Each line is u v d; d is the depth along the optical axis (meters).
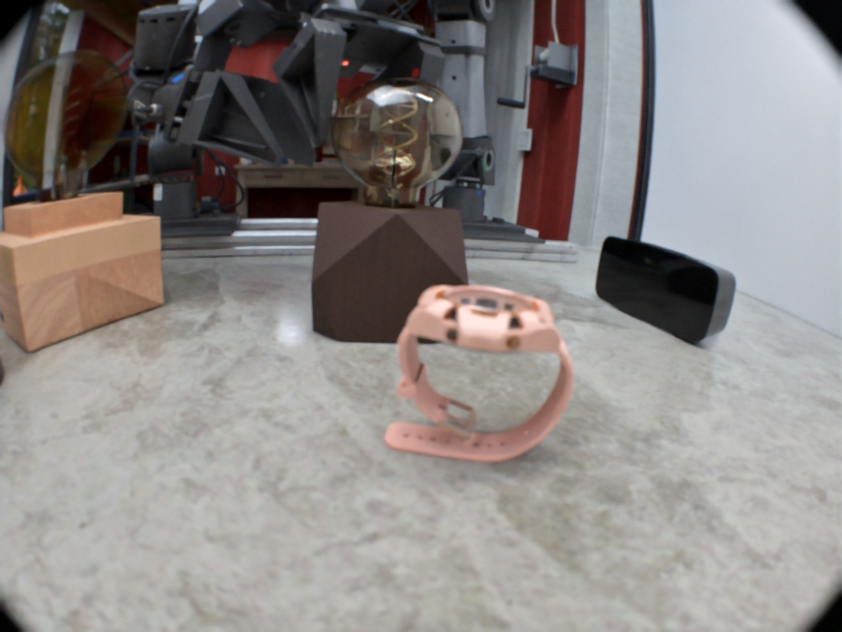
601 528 0.157
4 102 0.445
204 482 0.166
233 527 0.145
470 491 0.180
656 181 0.846
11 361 0.228
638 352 0.347
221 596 0.113
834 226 0.453
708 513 0.159
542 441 0.219
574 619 0.114
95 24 2.045
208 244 0.554
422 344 0.330
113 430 0.186
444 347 0.328
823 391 0.283
